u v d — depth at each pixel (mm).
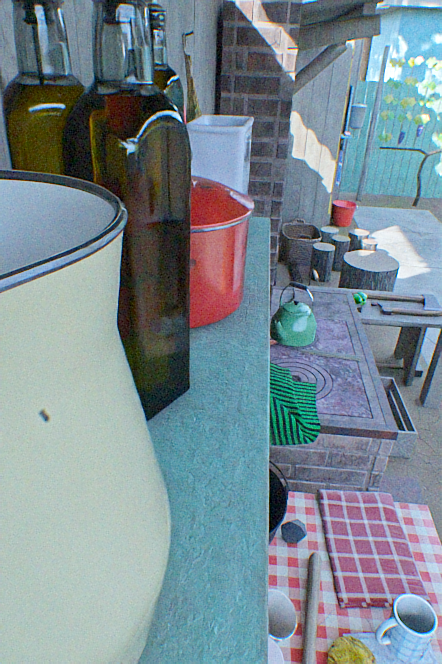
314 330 1998
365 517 1223
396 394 2699
